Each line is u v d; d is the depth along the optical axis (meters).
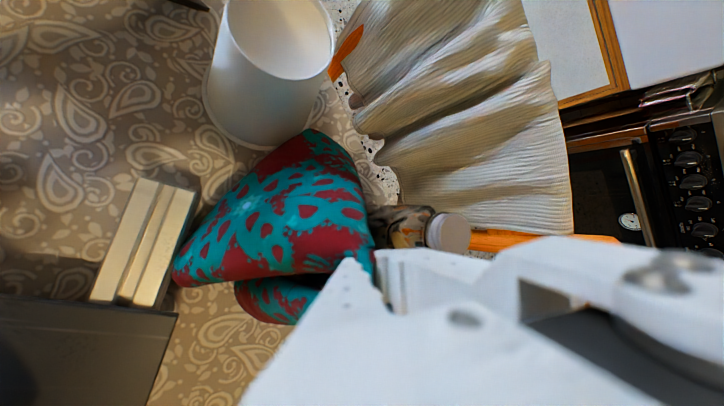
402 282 0.083
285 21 0.128
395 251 0.097
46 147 0.152
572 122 1.039
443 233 0.124
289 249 0.109
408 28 0.334
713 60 0.675
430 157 0.401
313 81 0.131
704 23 0.660
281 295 0.130
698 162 0.678
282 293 0.130
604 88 0.879
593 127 0.886
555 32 0.911
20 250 0.146
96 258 0.159
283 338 0.206
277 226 0.118
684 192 0.731
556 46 0.927
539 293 0.050
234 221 0.138
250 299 0.159
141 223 0.145
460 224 0.129
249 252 0.120
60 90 0.155
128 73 0.169
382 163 0.434
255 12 0.122
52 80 0.154
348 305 0.057
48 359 0.124
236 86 0.136
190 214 0.157
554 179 0.294
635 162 0.765
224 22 0.113
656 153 0.743
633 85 0.810
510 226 0.350
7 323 0.119
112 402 0.133
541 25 0.932
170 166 0.177
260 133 0.177
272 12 0.125
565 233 0.307
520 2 0.254
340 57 0.441
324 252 0.101
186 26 0.184
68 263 0.154
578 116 1.084
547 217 0.312
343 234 0.099
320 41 0.135
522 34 0.259
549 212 0.309
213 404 0.184
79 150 0.158
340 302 0.058
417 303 0.080
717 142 0.628
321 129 0.224
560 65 0.943
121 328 0.136
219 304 0.187
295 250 0.107
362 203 0.129
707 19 0.654
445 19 0.301
